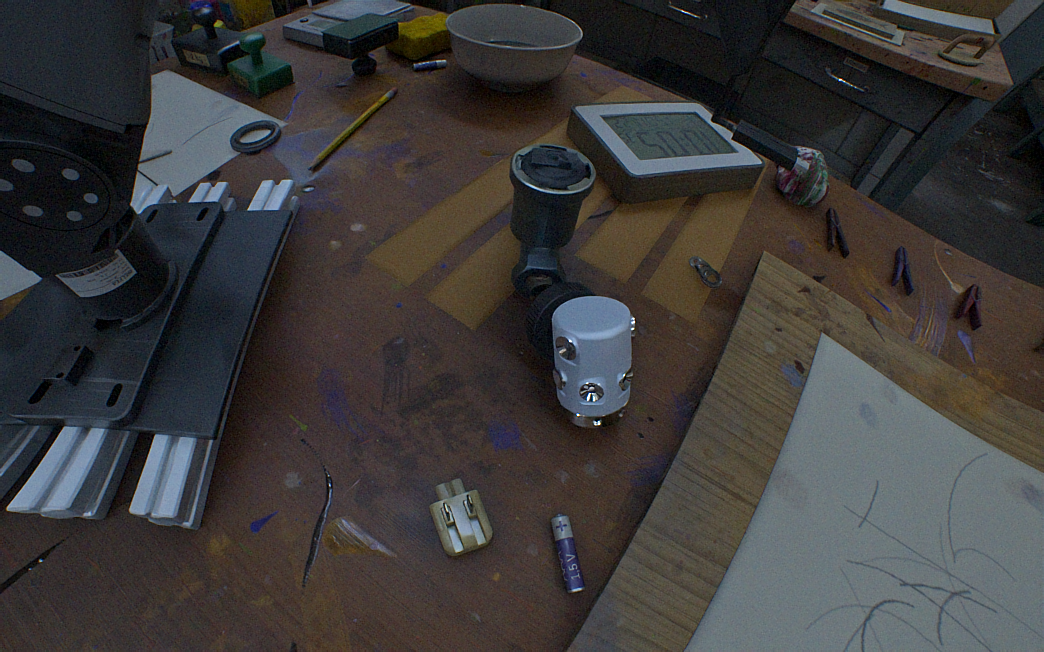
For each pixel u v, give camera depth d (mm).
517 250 387
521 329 342
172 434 233
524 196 310
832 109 1716
